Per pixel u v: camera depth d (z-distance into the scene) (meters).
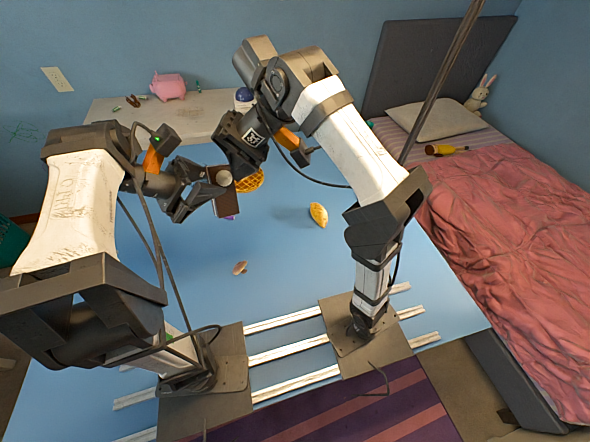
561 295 0.993
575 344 0.871
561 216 1.272
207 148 1.104
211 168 0.514
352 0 1.309
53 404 0.530
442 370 1.327
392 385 1.272
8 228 1.663
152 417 0.524
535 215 1.262
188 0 1.125
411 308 0.674
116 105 1.276
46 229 0.233
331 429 1.153
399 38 1.466
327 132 0.309
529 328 0.963
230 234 0.821
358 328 0.559
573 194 1.395
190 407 0.516
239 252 0.780
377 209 0.287
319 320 0.662
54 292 0.196
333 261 0.775
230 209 0.561
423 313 0.687
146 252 0.765
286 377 0.578
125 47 1.189
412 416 1.198
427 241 0.841
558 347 0.892
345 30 1.411
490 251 1.108
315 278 0.737
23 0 0.991
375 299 0.465
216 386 0.532
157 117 1.225
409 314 0.663
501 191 1.366
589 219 1.270
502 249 1.129
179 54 1.271
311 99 0.290
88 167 0.286
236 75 1.427
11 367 1.242
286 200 0.929
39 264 0.212
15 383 1.212
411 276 0.756
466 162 1.524
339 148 0.310
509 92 1.755
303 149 0.445
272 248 0.795
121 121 1.188
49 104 1.279
